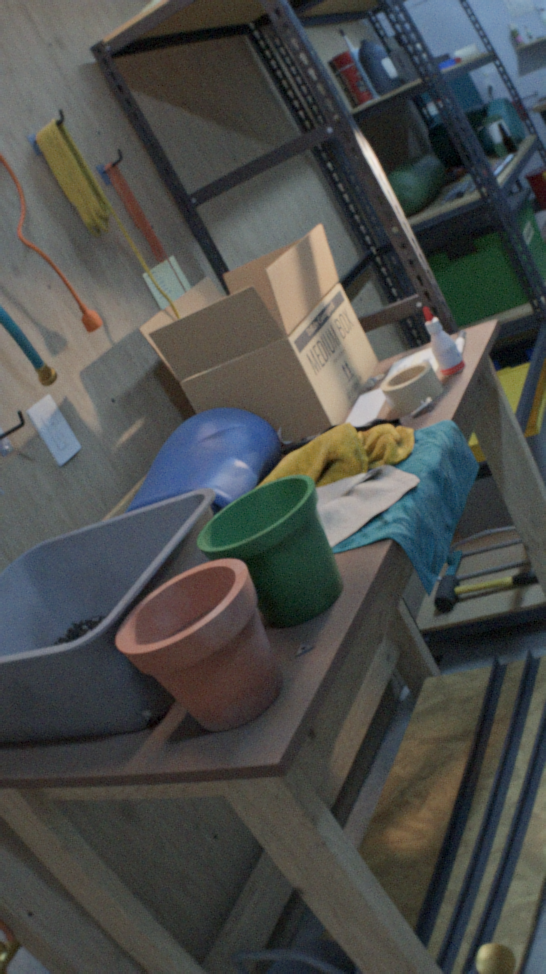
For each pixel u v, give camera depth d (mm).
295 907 1772
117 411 1724
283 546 1028
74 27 1889
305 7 2594
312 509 1043
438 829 1740
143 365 1822
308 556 1048
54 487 1542
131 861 1453
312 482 1072
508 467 1871
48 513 1516
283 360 1630
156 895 1474
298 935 1745
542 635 2268
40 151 1699
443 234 3118
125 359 1780
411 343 2924
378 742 2202
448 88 2578
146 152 2010
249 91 2520
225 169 2285
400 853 1732
